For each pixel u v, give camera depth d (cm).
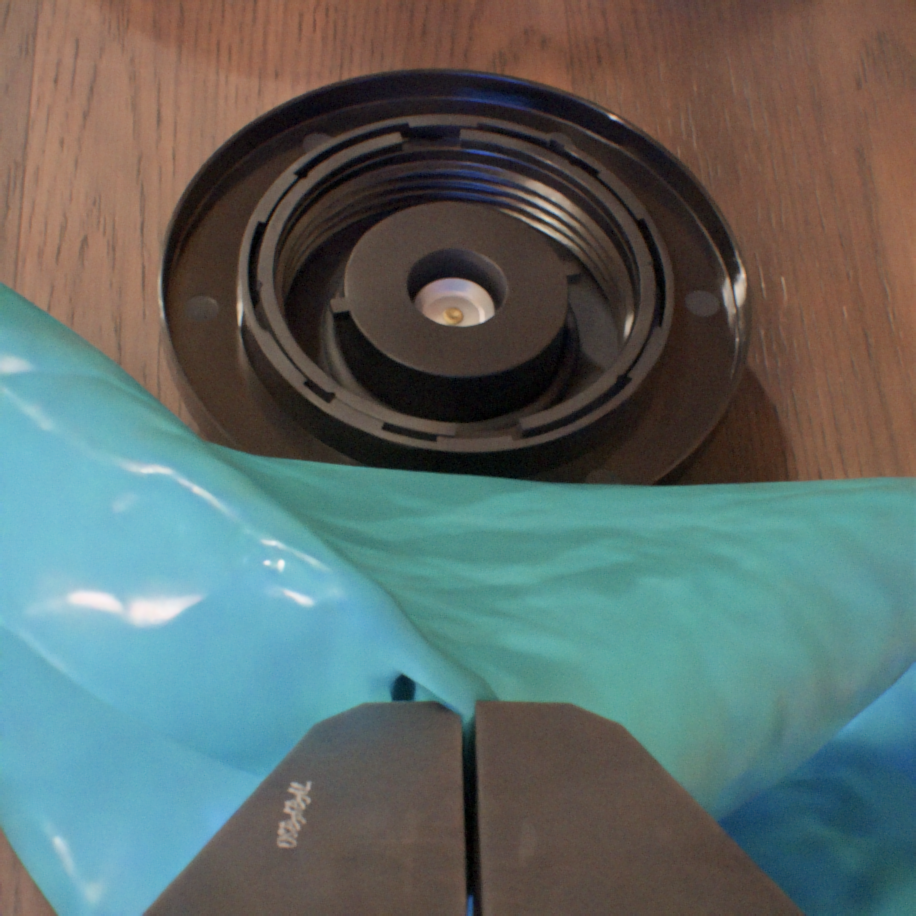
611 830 21.5
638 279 40.8
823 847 33.9
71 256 43.7
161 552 24.8
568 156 42.4
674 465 38.6
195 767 26.0
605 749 23.1
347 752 22.9
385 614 24.2
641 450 39.5
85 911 26.7
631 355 39.6
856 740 37.0
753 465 42.1
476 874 21.6
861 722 37.3
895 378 43.5
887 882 33.2
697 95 47.5
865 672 29.8
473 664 25.9
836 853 33.7
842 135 47.1
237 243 41.5
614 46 48.1
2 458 25.7
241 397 39.5
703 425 39.9
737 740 27.6
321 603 24.3
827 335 44.0
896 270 45.1
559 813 21.8
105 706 25.7
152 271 43.6
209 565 24.7
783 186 46.2
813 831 34.3
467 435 38.7
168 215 44.5
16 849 27.7
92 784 26.3
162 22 47.5
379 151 42.0
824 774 36.2
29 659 25.8
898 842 34.2
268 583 24.5
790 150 46.8
